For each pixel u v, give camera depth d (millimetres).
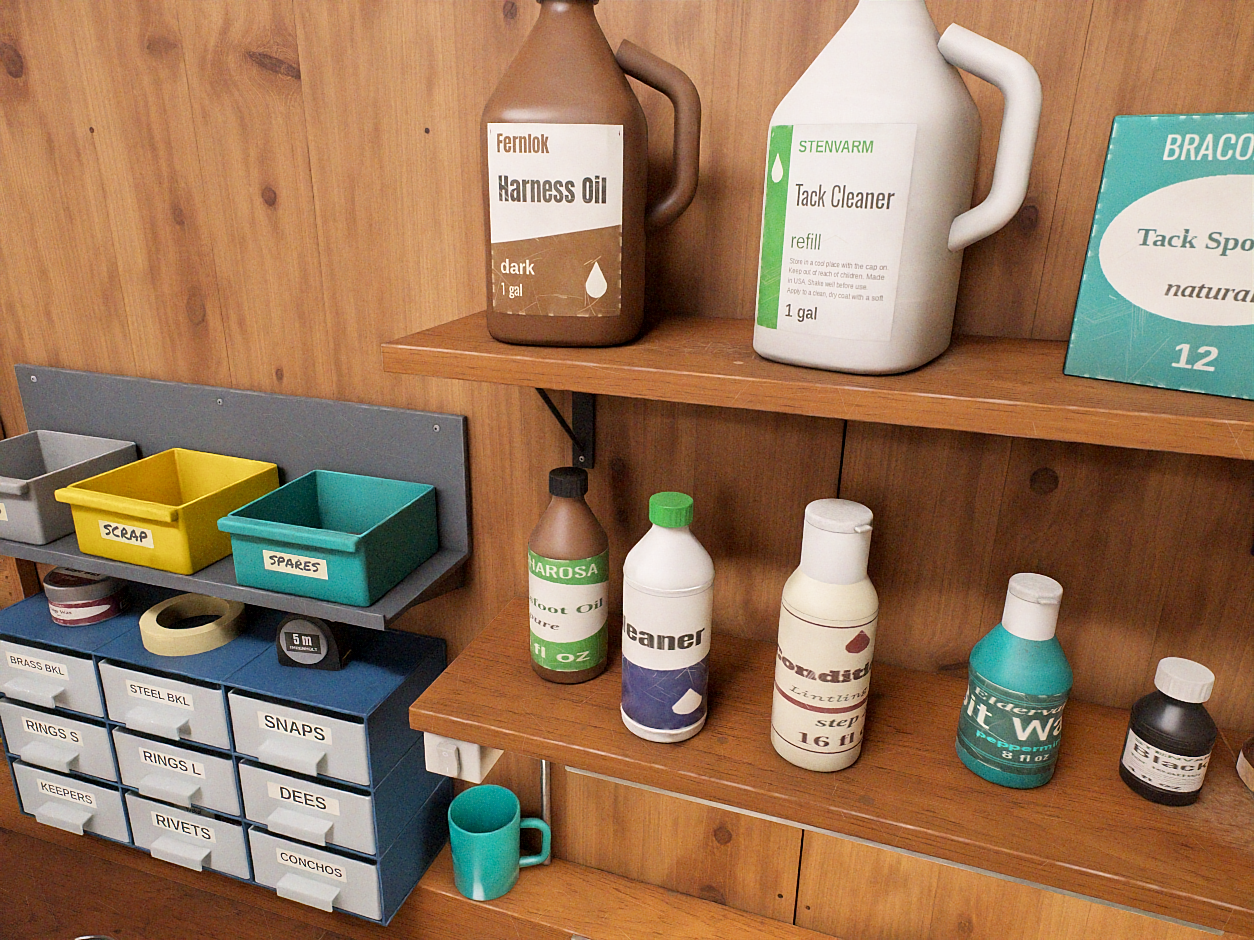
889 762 698
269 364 963
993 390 543
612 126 591
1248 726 748
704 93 729
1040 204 676
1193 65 620
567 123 588
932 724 746
